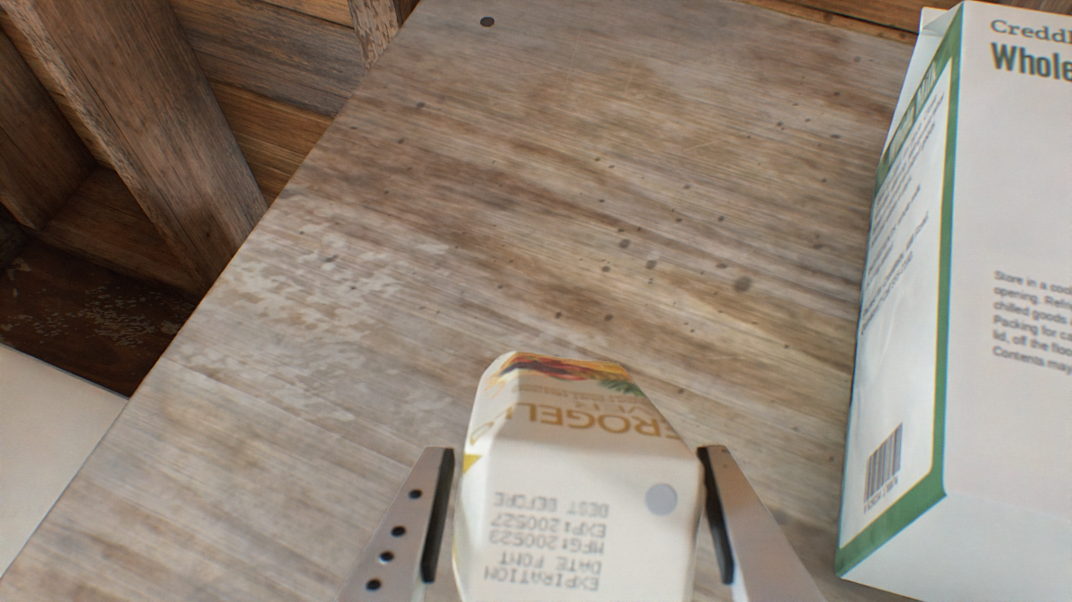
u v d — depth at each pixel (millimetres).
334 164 396
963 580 255
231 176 1146
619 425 157
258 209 1234
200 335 350
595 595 148
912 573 263
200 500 313
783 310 346
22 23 802
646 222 372
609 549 147
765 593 132
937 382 227
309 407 331
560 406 162
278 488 315
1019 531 214
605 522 147
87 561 303
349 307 355
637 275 358
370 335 347
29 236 1375
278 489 314
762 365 334
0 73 1169
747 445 317
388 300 356
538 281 358
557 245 367
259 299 358
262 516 309
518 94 415
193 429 328
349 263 366
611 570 148
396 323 350
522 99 413
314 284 361
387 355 342
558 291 355
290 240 374
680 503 147
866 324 320
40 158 1280
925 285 257
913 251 279
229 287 362
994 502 206
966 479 208
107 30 865
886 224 329
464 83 420
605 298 352
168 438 327
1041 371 222
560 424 154
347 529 306
